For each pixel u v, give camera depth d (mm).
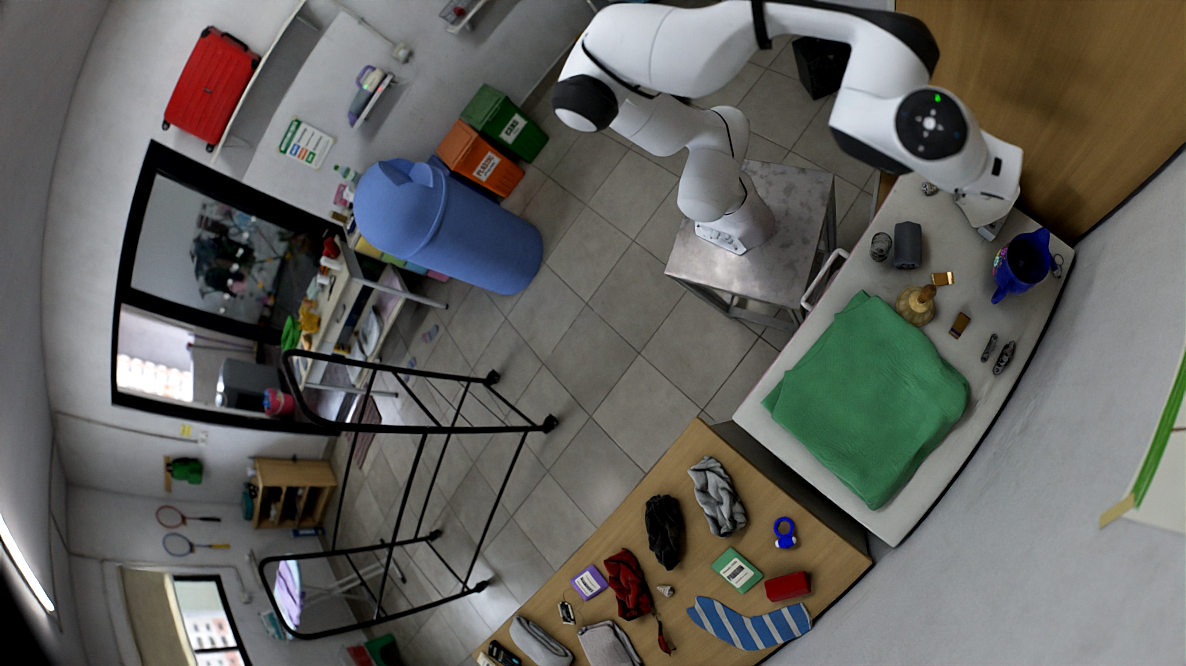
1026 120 537
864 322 753
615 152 2320
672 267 1177
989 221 662
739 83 2131
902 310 730
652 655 740
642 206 2142
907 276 756
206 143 1191
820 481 714
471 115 2220
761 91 2063
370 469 2510
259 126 1416
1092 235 570
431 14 1849
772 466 941
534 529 1868
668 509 791
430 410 2373
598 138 2405
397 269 2409
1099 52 311
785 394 774
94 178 628
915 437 645
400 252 1623
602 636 769
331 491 2652
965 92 612
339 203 1909
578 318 2106
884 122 353
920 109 315
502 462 2052
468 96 2349
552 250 2298
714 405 1723
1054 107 460
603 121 565
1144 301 302
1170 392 187
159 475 1297
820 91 1885
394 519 2285
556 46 2595
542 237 2355
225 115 1107
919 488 634
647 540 841
